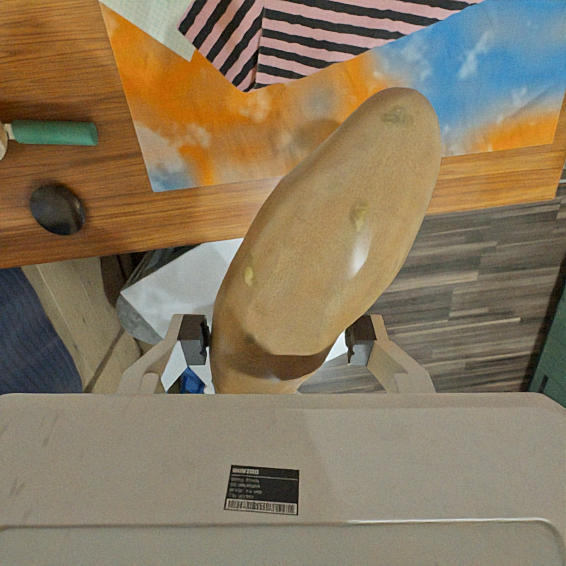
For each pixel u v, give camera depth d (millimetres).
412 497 92
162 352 137
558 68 404
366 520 88
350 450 101
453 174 456
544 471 98
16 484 93
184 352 148
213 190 442
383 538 87
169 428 105
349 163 101
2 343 640
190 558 84
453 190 467
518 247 1539
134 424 105
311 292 112
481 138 436
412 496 92
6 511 88
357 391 1902
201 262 668
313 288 111
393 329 1710
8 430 103
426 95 407
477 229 1480
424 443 103
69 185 425
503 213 1453
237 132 410
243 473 96
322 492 93
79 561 83
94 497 91
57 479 94
